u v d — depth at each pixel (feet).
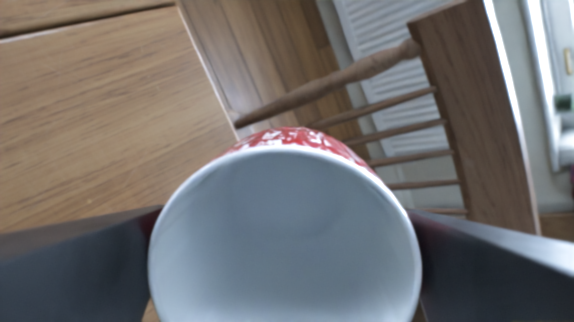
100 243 0.238
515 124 1.269
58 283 0.193
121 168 0.723
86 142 0.679
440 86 1.371
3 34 0.603
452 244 0.271
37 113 0.625
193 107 0.851
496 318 0.210
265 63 4.224
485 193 1.478
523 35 3.560
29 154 0.612
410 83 4.364
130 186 0.733
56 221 0.634
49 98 0.640
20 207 0.598
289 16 4.581
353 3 4.383
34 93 0.623
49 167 0.633
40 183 0.621
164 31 0.810
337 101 5.184
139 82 0.761
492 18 1.139
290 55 4.543
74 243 0.208
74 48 0.675
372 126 5.394
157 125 0.784
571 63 3.846
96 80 0.699
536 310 0.176
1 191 0.580
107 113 0.710
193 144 0.844
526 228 1.408
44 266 0.182
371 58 1.454
